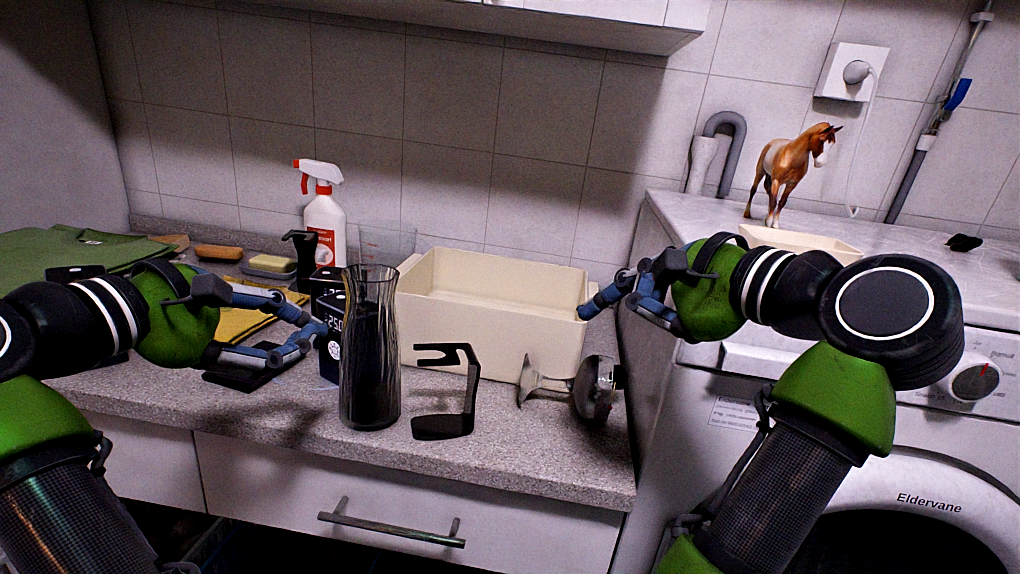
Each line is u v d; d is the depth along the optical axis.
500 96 1.014
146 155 1.158
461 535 0.698
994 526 0.550
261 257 1.080
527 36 0.937
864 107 0.943
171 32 1.042
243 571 1.295
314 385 0.722
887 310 0.297
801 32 0.908
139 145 1.150
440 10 0.768
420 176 1.100
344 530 0.723
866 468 0.563
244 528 1.159
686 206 0.857
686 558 0.325
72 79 1.035
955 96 0.879
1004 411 0.545
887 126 0.951
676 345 0.572
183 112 1.107
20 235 0.920
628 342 0.913
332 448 0.630
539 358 0.766
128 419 0.688
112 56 1.077
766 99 0.958
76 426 0.310
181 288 0.395
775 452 0.323
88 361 0.357
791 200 1.025
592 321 1.071
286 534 1.356
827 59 0.912
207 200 1.185
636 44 0.844
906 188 0.972
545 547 0.687
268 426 0.629
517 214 1.108
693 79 0.959
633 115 0.998
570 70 0.979
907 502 0.553
